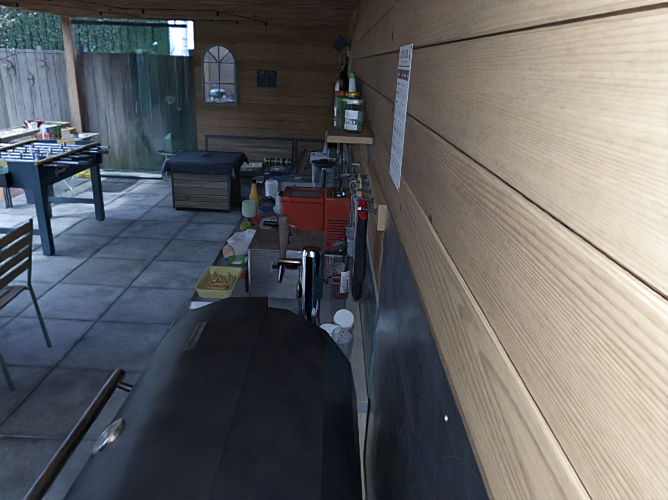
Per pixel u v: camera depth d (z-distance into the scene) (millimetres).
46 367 3088
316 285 1628
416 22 946
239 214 6275
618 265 264
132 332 3516
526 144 381
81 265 4574
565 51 322
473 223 513
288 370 1086
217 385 955
